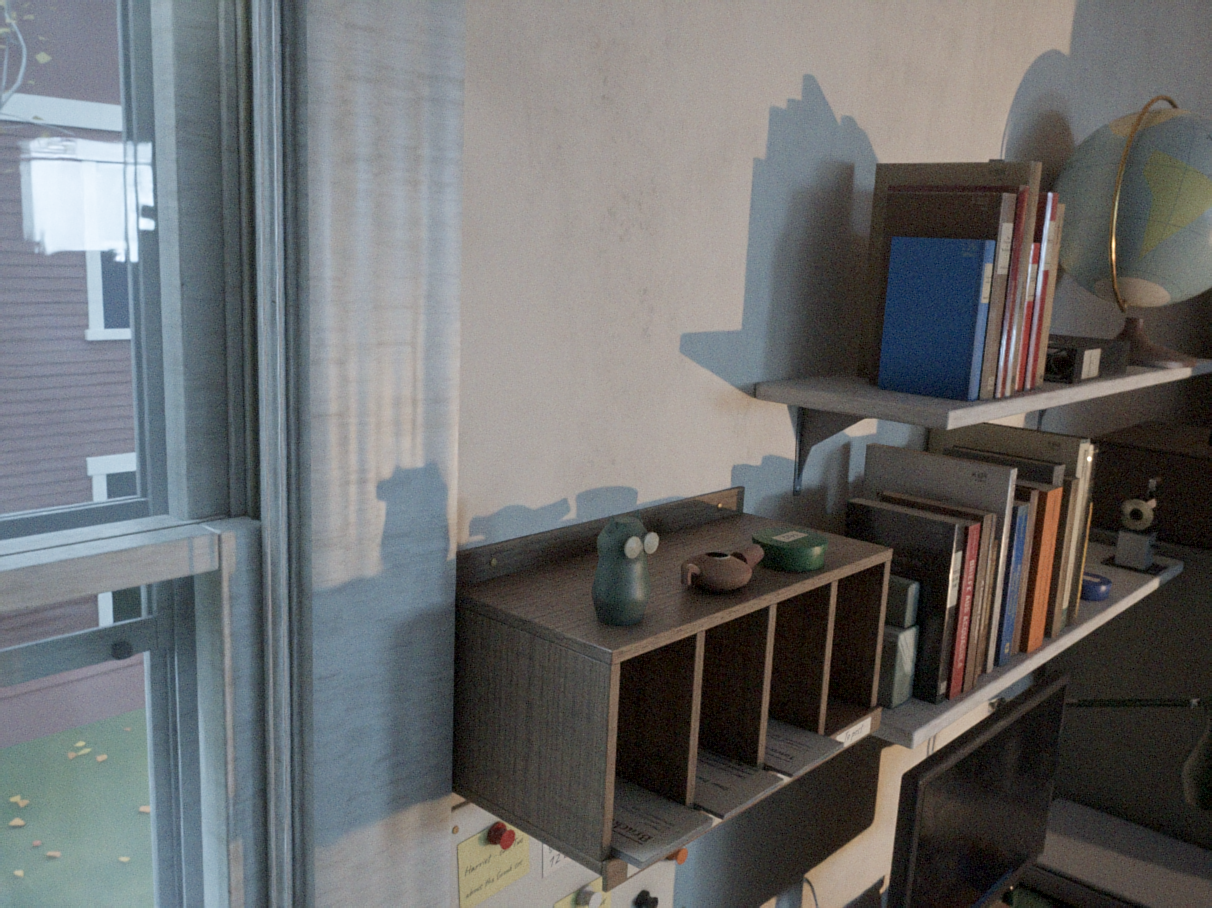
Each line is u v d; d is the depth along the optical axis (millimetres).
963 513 1265
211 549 825
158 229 817
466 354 936
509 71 919
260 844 902
